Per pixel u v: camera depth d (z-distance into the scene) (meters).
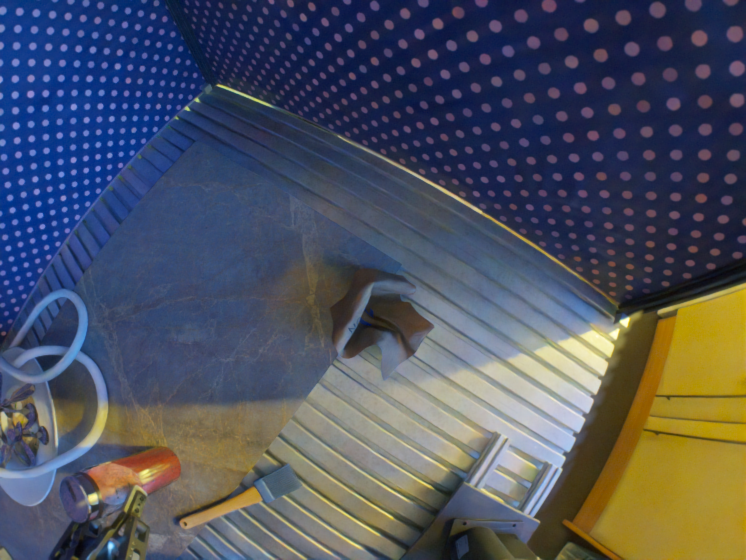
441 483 0.313
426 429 0.341
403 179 0.472
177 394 0.370
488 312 0.388
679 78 0.127
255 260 0.436
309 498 0.316
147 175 0.521
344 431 0.348
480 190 0.406
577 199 0.297
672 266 0.249
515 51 0.212
